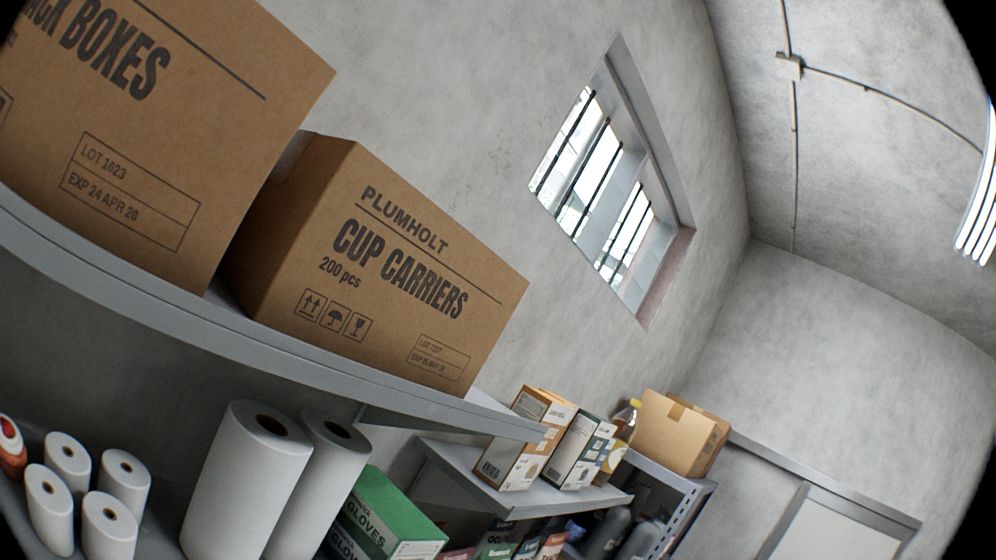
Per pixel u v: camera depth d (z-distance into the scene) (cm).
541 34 80.1
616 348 152.2
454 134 75.0
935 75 68.1
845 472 174.9
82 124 19.7
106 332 44.6
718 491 212.5
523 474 89.1
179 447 56.5
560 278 112.2
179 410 55.4
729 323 244.8
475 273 52.1
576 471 110.6
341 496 57.3
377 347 46.0
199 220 29.0
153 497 48.1
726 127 166.3
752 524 194.2
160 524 44.1
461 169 78.8
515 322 105.3
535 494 94.4
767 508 193.4
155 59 22.0
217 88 26.4
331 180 36.9
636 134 131.5
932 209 115.8
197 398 57.2
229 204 30.4
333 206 37.8
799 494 182.7
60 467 29.2
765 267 243.5
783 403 211.2
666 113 124.6
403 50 62.5
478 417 55.9
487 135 80.1
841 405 190.9
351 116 61.0
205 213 29.2
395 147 68.1
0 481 18.8
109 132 21.5
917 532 121.8
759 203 215.5
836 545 156.6
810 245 215.0
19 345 33.6
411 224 43.9
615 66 110.8
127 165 23.4
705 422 148.4
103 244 23.7
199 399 57.5
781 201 200.0
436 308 49.7
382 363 47.1
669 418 156.4
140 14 19.6
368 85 61.0
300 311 38.7
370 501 65.4
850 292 208.1
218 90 26.5
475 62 72.4
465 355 55.5
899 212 136.8
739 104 159.8
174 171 26.3
